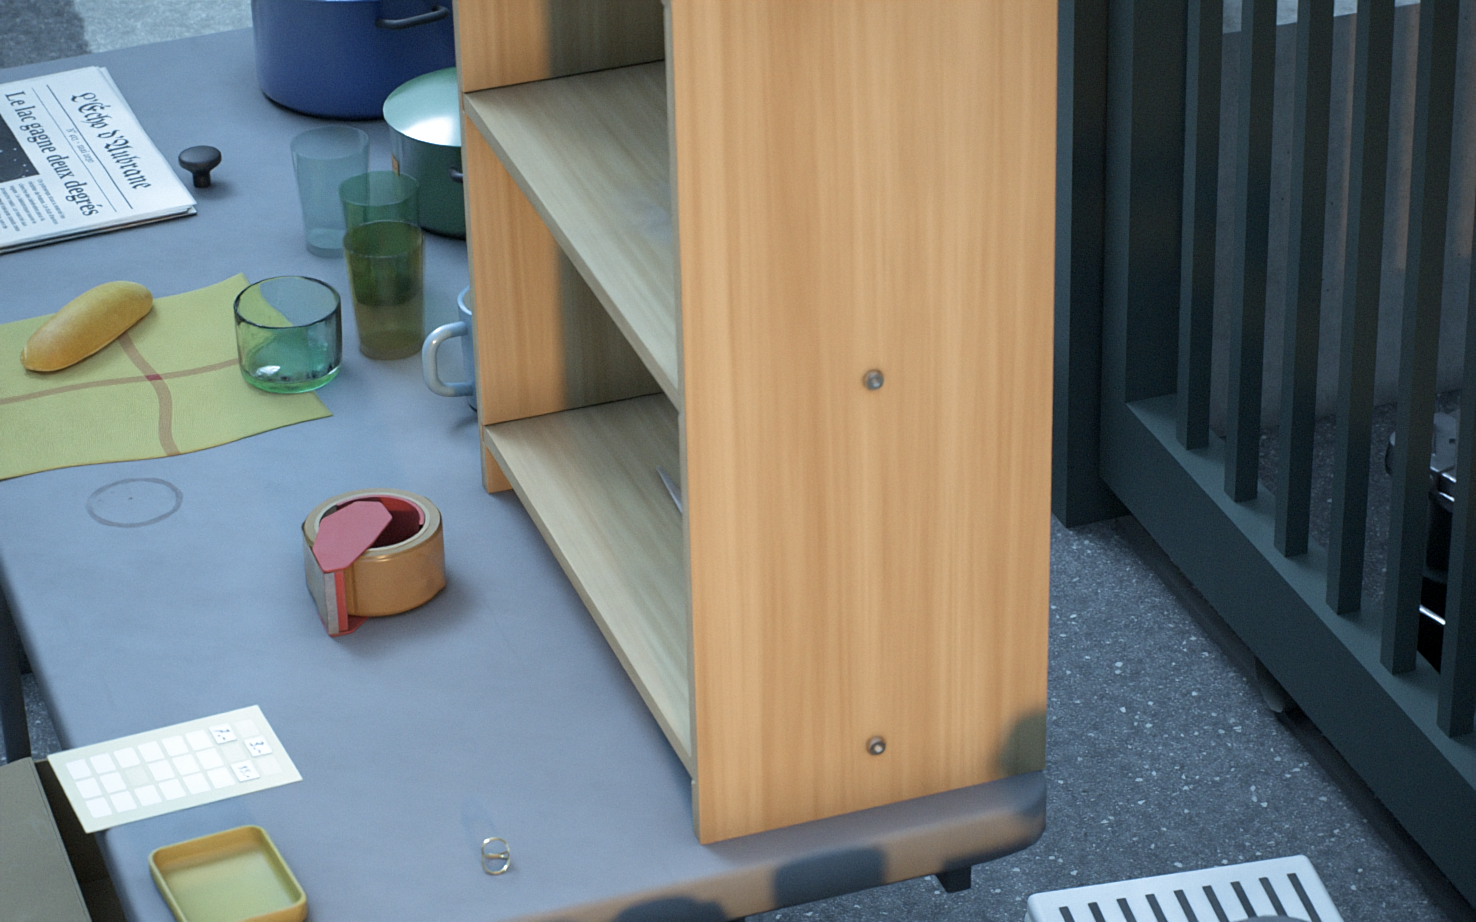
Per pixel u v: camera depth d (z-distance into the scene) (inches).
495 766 106.16
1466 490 139.62
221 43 147.61
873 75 93.83
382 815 104.31
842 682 101.86
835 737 102.61
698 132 93.02
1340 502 149.90
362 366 125.56
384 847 103.06
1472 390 137.73
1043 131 96.09
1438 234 139.47
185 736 107.68
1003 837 104.21
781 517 98.86
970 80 94.76
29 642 112.69
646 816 103.99
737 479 97.91
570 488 114.22
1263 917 98.79
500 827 103.72
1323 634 151.91
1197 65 154.79
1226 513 158.82
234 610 113.23
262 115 141.98
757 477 98.07
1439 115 137.10
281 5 139.75
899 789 104.10
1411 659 148.30
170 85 144.49
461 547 115.91
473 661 110.63
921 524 100.35
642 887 101.32
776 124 93.60
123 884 102.19
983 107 95.23
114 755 106.95
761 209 94.55
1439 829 145.14
